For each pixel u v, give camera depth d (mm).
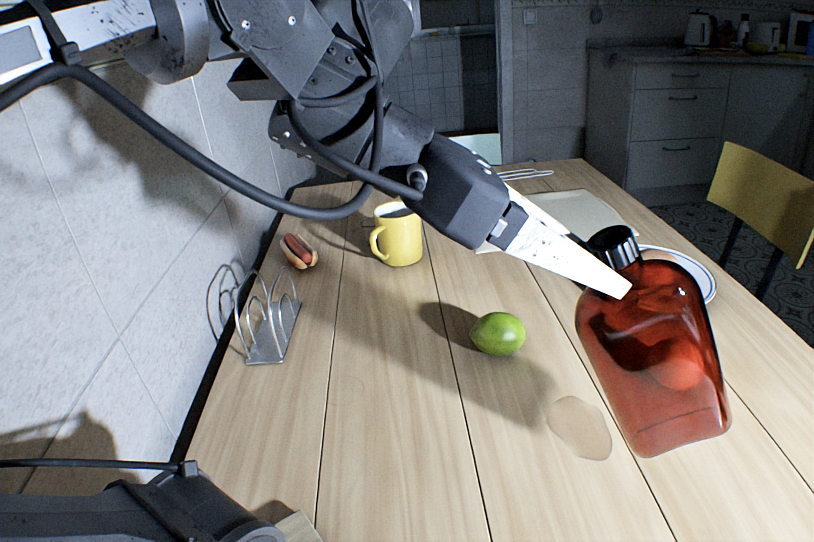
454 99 4528
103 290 427
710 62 2210
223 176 155
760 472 395
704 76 2249
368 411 533
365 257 863
